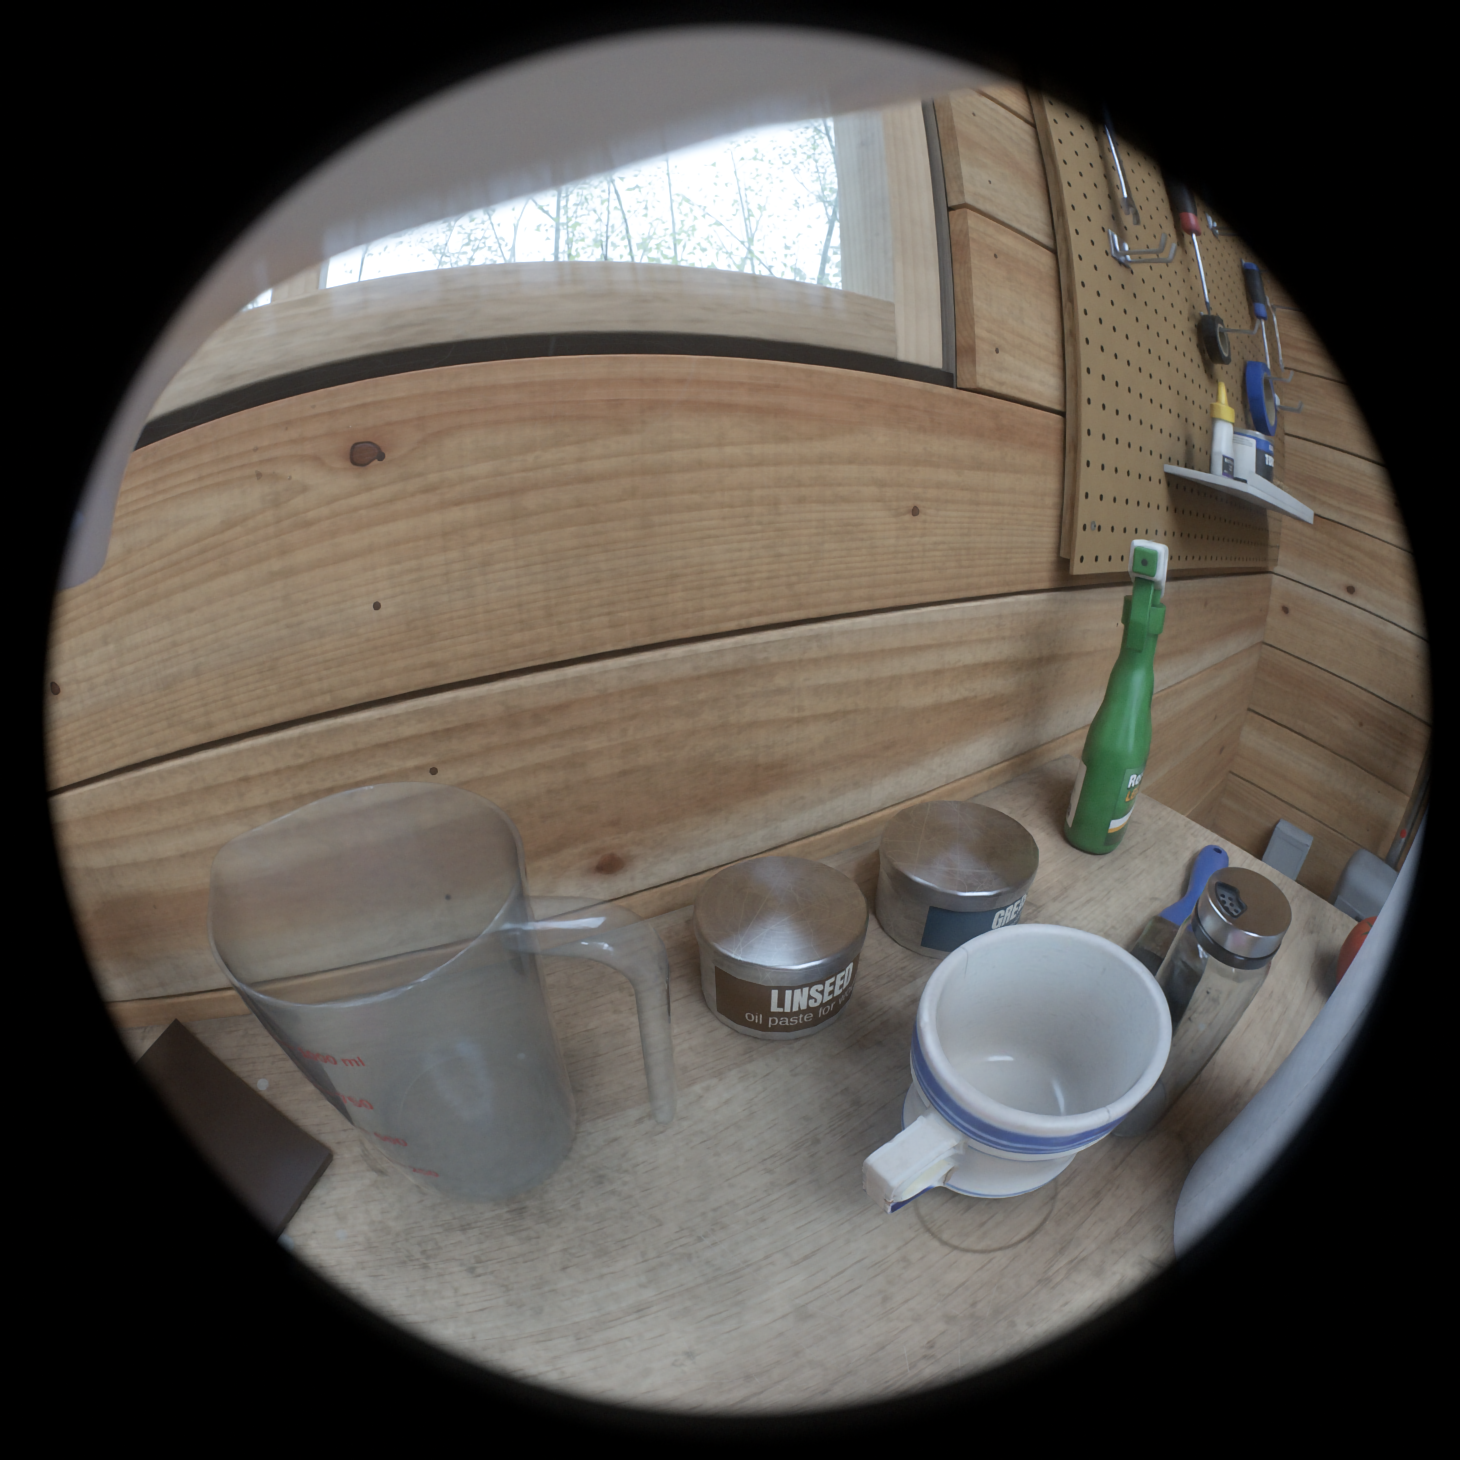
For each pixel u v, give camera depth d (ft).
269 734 0.763
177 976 0.733
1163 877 1.222
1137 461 1.430
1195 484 1.684
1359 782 2.447
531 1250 0.552
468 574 0.842
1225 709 2.889
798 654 1.184
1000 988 0.755
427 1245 0.519
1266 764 3.190
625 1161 0.712
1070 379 1.262
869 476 1.116
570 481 0.866
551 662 0.957
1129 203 0.988
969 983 0.733
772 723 1.213
